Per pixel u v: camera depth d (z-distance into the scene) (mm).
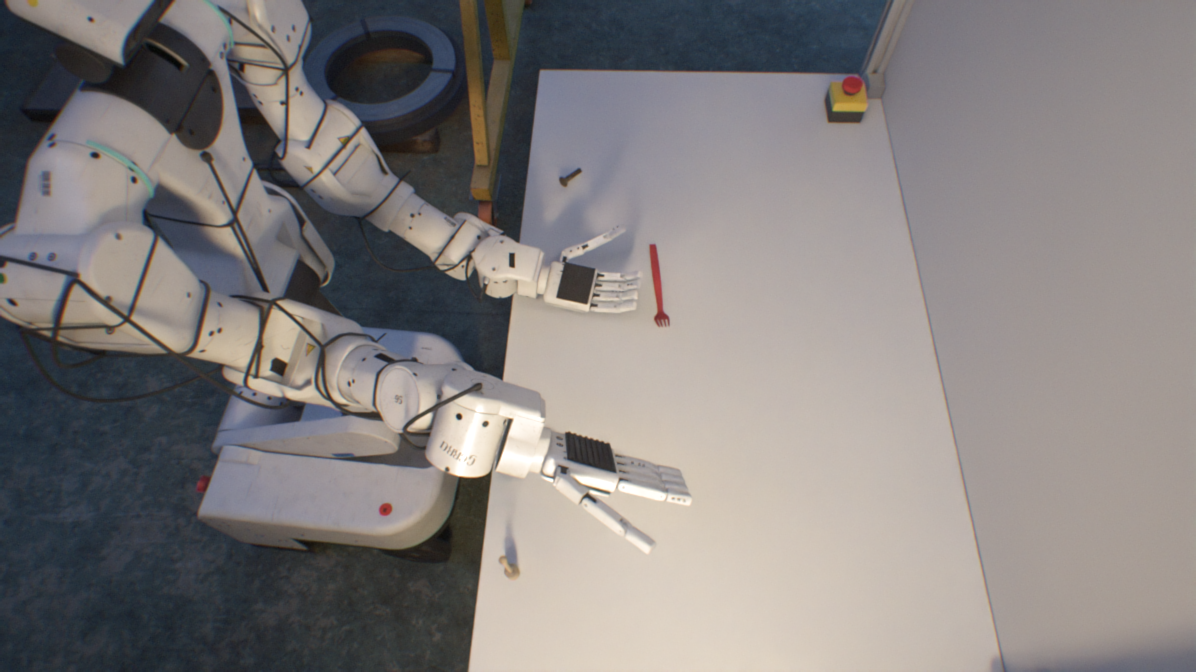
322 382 855
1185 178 684
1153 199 725
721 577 1043
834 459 1128
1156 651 704
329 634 1775
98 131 692
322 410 1711
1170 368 696
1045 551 891
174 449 2024
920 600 1022
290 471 1590
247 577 1847
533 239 1352
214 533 1905
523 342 1243
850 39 2815
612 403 1183
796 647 995
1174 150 699
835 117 1470
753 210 1376
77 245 660
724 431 1155
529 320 1265
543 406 783
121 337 756
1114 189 783
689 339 1239
